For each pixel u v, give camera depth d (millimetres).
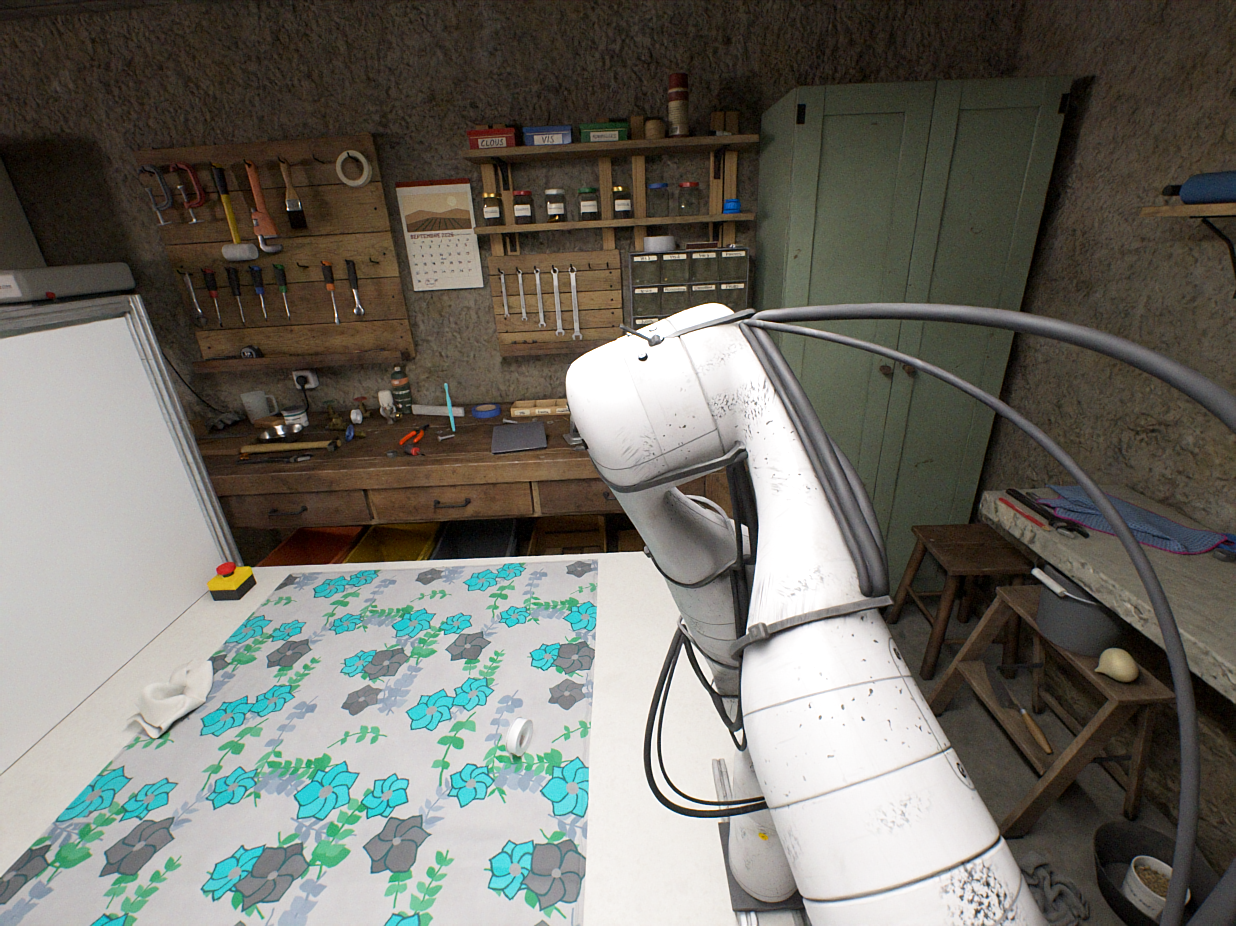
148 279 1999
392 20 1691
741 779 579
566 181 1884
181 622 1201
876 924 147
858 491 215
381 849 718
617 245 1971
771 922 626
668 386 256
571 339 2051
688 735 871
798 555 208
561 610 1180
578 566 1335
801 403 228
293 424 1920
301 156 1795
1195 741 144
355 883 683
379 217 1873
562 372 2153
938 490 1942
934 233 1588
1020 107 1462
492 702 952
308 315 2004
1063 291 1613
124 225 1920
